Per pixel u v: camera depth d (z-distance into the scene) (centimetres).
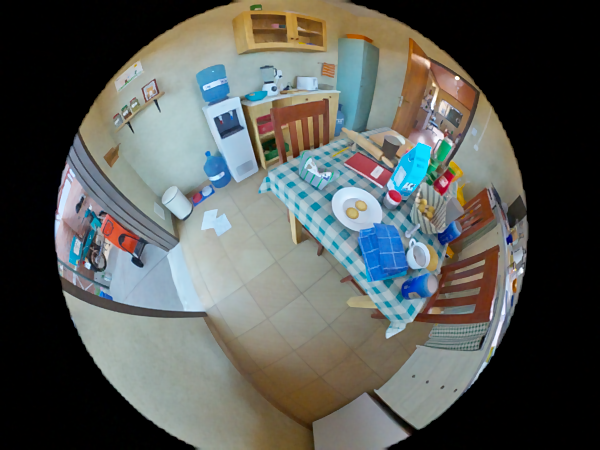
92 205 99.6
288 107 51.4
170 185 129.1
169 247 124.4
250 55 65.4
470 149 62.7
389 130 84.1
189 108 82.7
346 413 39.9
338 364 76.6
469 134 49.8
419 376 34.5
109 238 69.1
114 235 75.5
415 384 30.4
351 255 42.9
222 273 115.6
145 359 20.2
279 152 68.9
